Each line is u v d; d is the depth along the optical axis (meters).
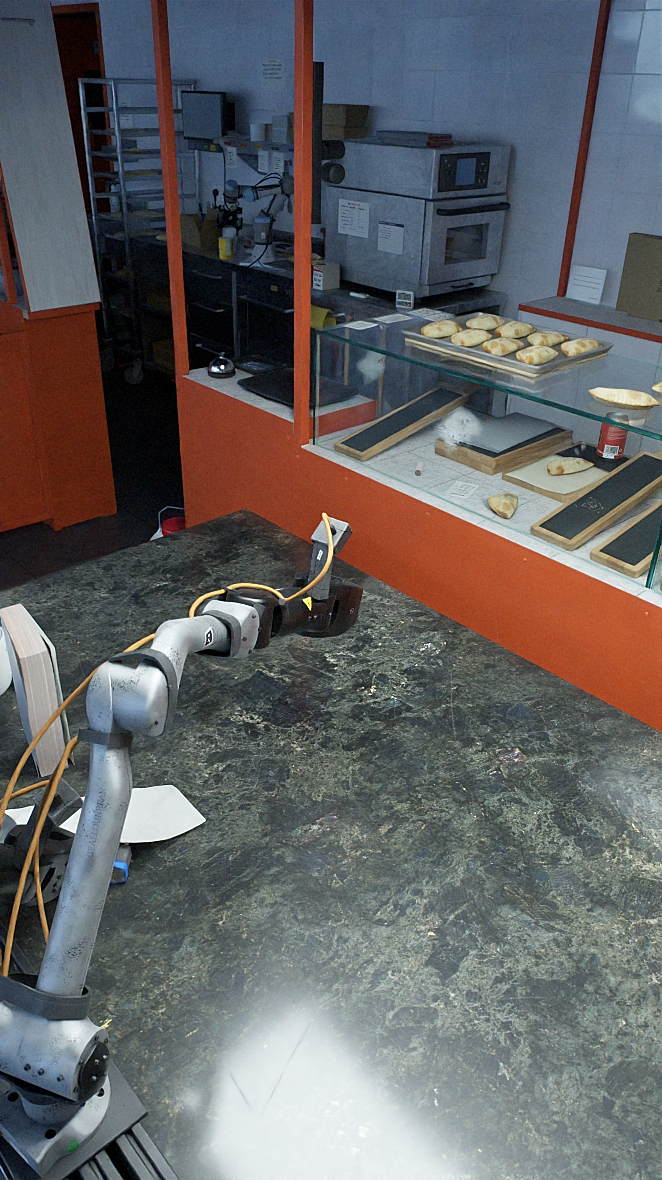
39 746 1.358
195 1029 1.026
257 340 4.773
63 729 1.406
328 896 1.196
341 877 1.225
